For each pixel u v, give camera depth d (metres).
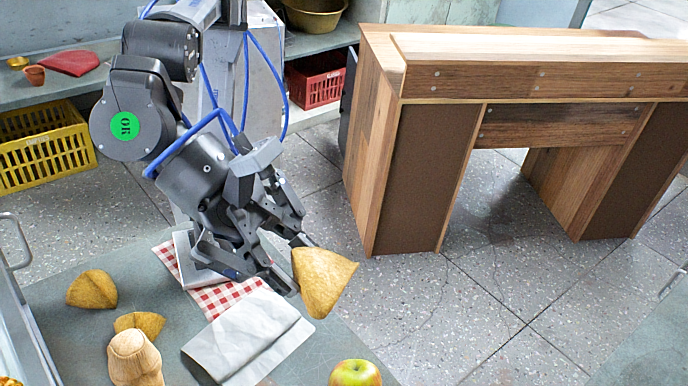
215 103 0.643
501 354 1.798
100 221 2.082
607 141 1.939
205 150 0.472
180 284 0.837
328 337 0.790
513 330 1.885
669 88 1.765
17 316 0.392
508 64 1.562
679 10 5.170
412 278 2.026
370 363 0.699
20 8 2.076
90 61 2.157
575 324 1.937
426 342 1.803
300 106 2.791
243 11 0.724
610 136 1.925
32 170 2.262
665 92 1.773
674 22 4.856
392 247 2.082
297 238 0.518
